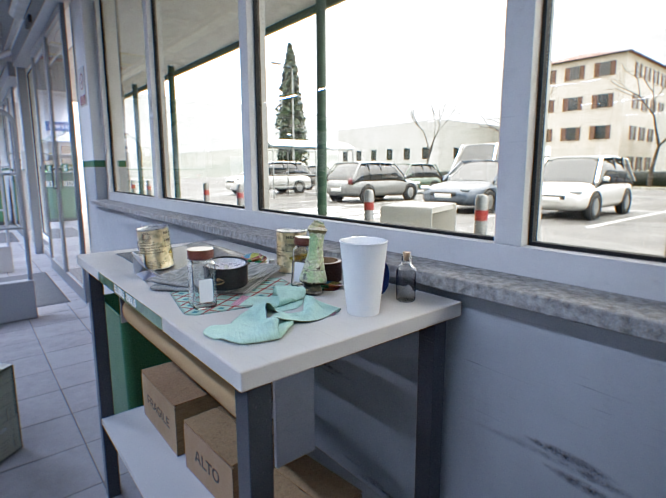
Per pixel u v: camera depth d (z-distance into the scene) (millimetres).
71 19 3445
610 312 673
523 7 846
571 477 784
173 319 799
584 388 752
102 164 3382
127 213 2778
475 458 938
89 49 3240
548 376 798
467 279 873
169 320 794
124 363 1634
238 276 938
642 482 698
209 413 1249
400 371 1083
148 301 910
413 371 1050
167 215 2166
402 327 791
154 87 2472
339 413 1290
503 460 886
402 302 896
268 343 686
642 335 643
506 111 892
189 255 830
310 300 829
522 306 781
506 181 907
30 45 4555
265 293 958
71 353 2752
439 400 927
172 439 1297
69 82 3490
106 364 1467
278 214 1585
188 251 831
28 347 2847
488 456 913
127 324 1604
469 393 933
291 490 975
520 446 855
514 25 862
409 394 1067
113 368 1784
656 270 723
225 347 671
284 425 743
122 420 1467
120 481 1612
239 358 631
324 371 1326
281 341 694
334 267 1048
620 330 665
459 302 898
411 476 1089
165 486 1158
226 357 635
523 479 857
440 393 926
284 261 1148
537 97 871
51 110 4175
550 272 857
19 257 5855
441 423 942
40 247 6100
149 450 1308
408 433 1083
